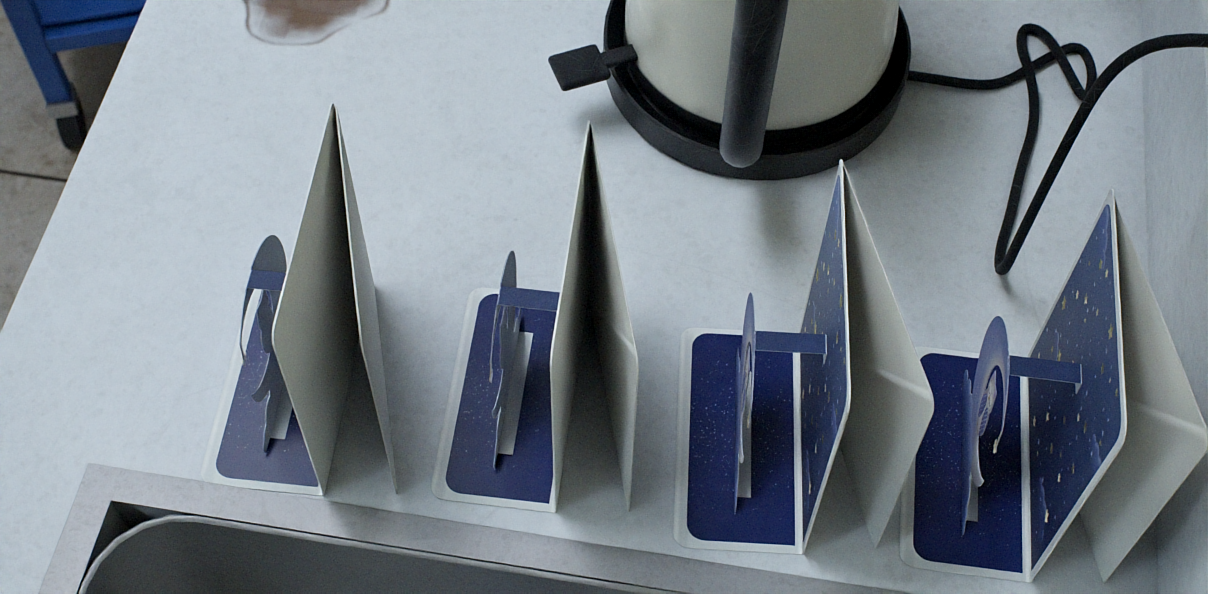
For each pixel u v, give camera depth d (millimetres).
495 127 888
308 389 704
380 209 856
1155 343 658
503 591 764
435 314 819
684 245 847
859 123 872
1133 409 688
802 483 762
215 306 819
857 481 761
